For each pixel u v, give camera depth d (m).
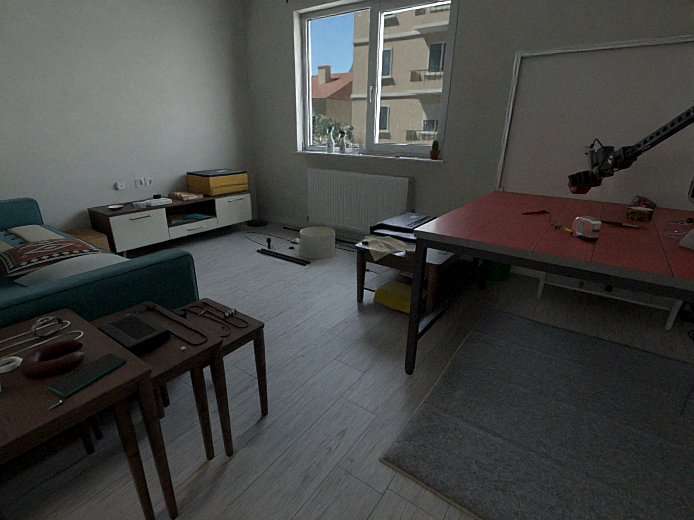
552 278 2.593
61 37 2.752
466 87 2.863
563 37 2.428
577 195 2.228
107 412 1.526
